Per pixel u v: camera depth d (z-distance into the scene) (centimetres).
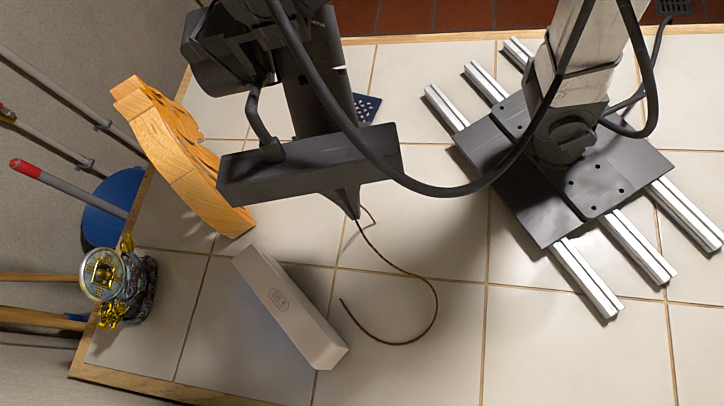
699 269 46.1
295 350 52.3
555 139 42.4
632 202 50.7
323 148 26.5
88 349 58.6
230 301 56.9
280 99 69.9
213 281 58.7
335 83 32.6
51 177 78.2
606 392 43.4
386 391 48.1
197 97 74.4
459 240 53.5
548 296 48.4
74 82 135.8
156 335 57.2
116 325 59.2
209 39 30.4
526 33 64.7
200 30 30.7
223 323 55.8
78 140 138.5
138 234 64.9
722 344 42.8
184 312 57.7
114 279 55.6
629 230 47.6
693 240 47.5
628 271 47.7
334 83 32.6
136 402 50.4
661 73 56.8
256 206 62.2
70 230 137.5
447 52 66.3
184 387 53.6
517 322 48.0
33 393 45.0
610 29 31.2
